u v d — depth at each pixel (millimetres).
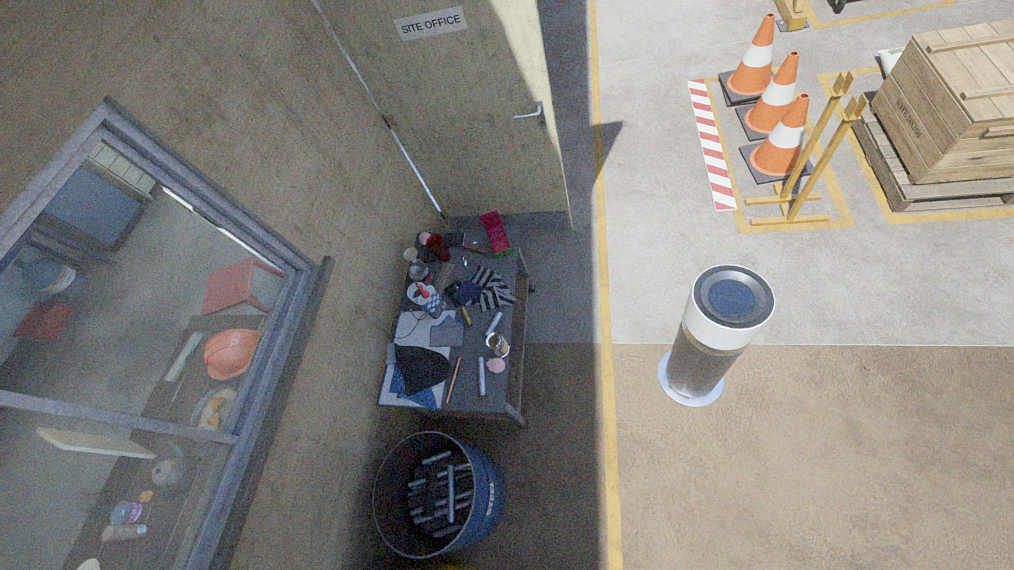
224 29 1231
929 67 2022
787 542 1681
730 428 1938
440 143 2215
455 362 1807
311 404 1514
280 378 1369
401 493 1878
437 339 1869
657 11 3769
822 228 2319
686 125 2973
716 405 2001
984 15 2792
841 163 2498
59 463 2862
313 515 1499
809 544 1661
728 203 2537
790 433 1868
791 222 2370
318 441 1541
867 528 1641
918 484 1669
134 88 985
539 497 1995
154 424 1025
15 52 786
